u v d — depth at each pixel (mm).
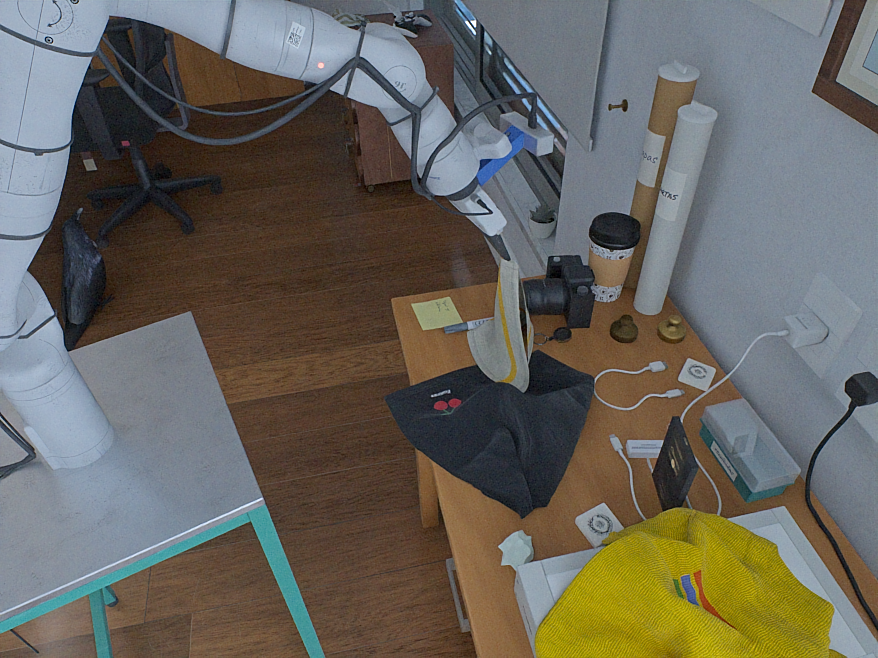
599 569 696
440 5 3603
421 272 2498
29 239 667
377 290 2424
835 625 683
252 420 1976
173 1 585
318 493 1777
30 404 837
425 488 1559
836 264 815
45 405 846
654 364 1057
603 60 1367
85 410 900
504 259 940
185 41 3193
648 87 1202
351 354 2176
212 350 2209
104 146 2369
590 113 1412
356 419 1967
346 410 1995
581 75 1426
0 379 806
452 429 960
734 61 946
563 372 1054
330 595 1563
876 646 665
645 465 922
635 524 798
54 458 921
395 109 738
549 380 1043
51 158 612
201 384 1052
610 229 1105
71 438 898
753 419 977
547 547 834
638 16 1195
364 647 1470
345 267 2536
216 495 895
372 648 1468
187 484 910
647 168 1054
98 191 2838
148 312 2368
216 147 3327
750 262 987
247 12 589
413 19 2620
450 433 959
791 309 912
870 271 763
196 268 2559
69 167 3218
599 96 1415
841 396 830
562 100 1558
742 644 638
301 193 2961
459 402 1013
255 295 2423
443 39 2579
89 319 2290
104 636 1374
